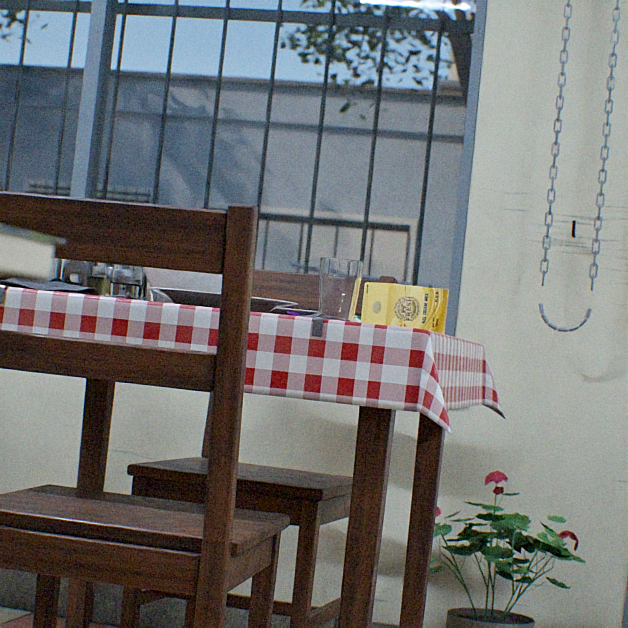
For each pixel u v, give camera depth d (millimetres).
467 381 2721
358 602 2251
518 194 3522
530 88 3525
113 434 3715
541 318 3500
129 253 1972
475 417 3524
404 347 2196
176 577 1994
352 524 2256
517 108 3530
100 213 1974
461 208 3546
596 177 3484
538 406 3494
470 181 3548
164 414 3688
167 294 2387
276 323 2235
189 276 2571
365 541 2252
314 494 2885
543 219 3507
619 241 3467
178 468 3010
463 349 2633
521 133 3526
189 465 3109
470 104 3550
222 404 1962
